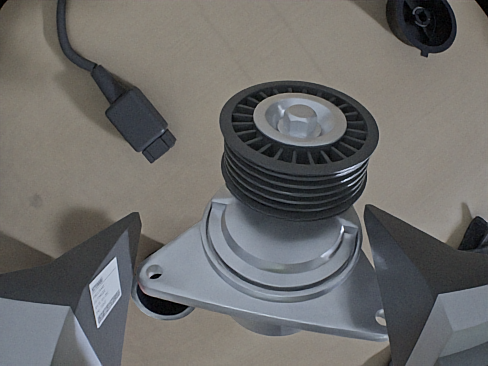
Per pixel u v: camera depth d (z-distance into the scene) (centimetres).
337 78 21.3
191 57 20.5
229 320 27.3
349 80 21.3
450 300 7.4
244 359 28.9
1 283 8.7
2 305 7.7
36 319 7.4
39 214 23.5
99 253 10.5
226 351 28.5
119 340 10.8
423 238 10.5
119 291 11.1
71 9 18.8
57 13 18.3
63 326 7.4
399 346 9.8
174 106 21.5
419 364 8.3
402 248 10.0
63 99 20.9
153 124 20.2
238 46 20.4
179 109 21.5
